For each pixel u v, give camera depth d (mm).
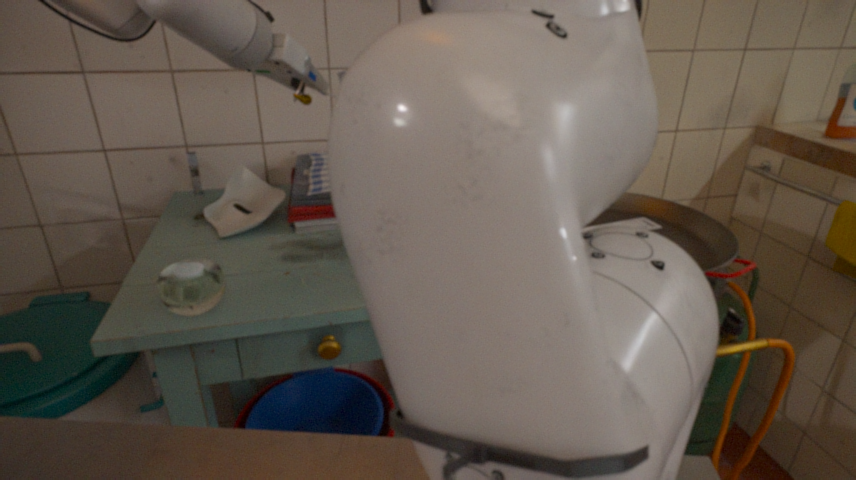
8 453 513
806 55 1387
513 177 138
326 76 1104
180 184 1122
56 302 1058
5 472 493
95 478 488
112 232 1128
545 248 141
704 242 1076
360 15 1072
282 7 1031
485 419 163
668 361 196
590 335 148
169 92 1043
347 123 163
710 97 1366
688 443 1460
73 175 1063
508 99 138
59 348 916
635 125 188
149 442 527
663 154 1404
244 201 1002
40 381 847
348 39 1085
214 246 887
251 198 1011
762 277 1464
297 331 763
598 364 150
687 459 519
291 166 1166
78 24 543
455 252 149
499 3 196
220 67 1047
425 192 149
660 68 1295
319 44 1075
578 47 170
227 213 969
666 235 1106
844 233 1154
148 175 1098
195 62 1033
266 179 1164
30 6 932
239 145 1119
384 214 161
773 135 1395
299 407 1264
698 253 1032
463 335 157
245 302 733
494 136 138
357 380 1258
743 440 1551
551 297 144
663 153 1402
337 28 1072
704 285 245
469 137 139
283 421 1234
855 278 1213
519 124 138
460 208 145
